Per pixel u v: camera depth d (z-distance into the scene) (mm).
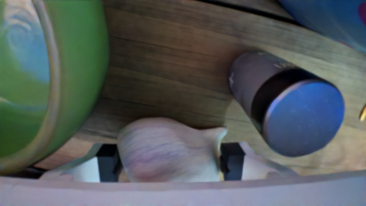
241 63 112
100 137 144
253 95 86
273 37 123
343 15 62
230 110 140
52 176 80
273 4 116
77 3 67
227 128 145
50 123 70
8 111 121
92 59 76
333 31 80
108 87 131
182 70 128
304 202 59
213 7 116
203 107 138
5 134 110
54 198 58
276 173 87
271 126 74
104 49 86
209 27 120
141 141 98
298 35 123
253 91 87
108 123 140
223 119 142
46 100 123
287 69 81
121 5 113
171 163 94
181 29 119
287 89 70
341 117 74
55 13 59
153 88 132
